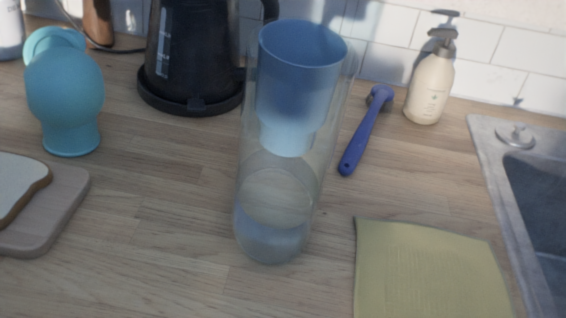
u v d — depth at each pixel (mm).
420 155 788
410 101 851
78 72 608
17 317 479
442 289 574
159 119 768
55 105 604
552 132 898
